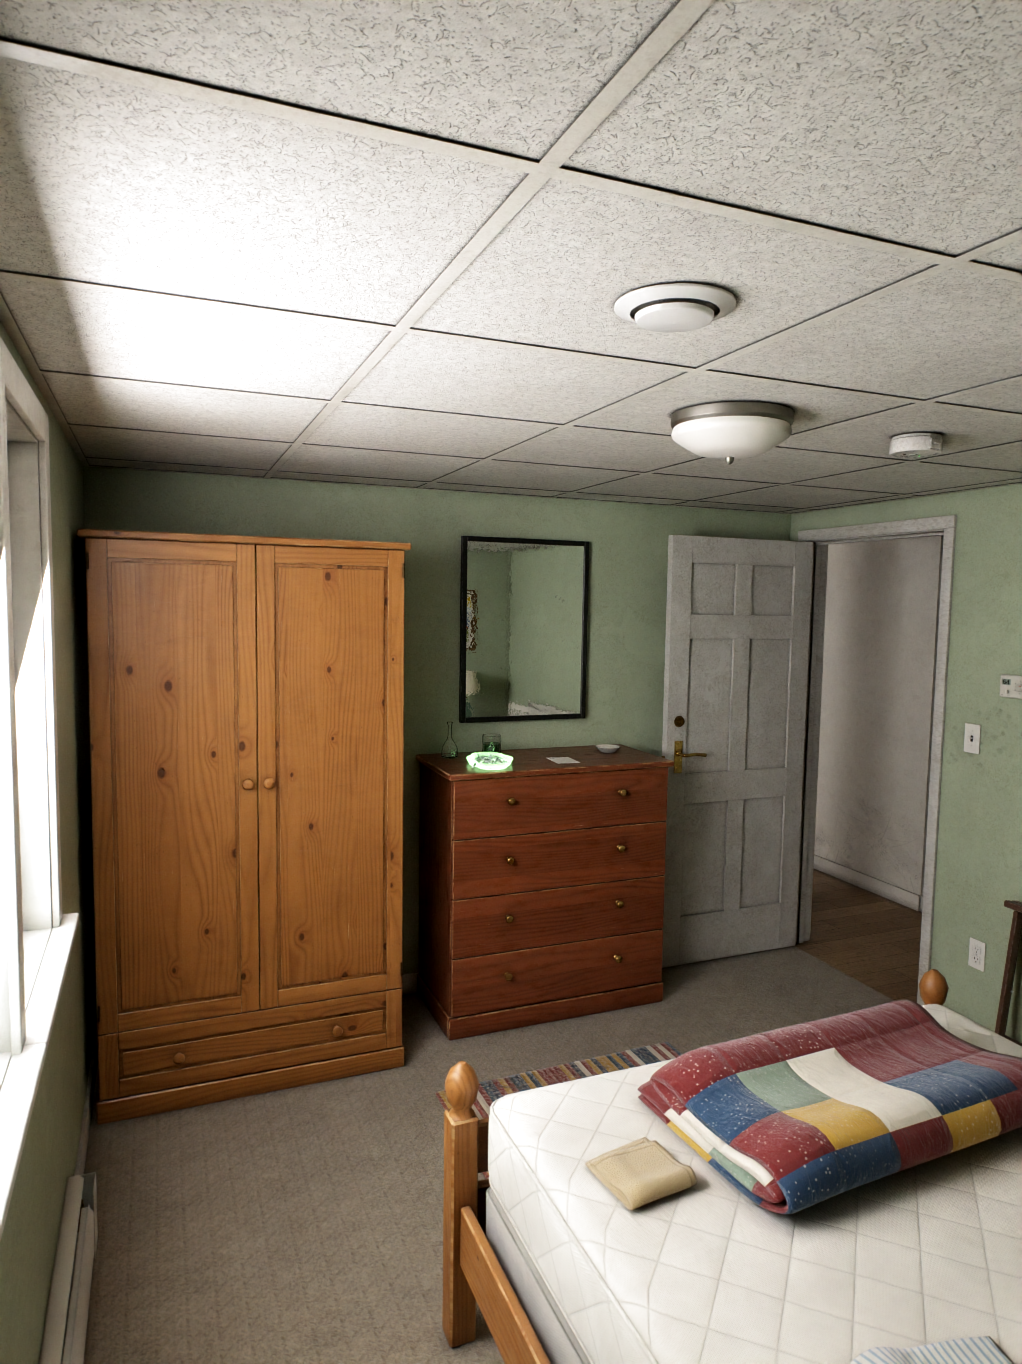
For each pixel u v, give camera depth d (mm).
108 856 2740
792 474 3082
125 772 2740
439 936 3491
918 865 4923
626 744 4099
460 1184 1952
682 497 3779
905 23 706
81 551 3020
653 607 4092
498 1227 1879
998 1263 1446
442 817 3426
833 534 4062
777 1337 1292
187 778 2812
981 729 3363
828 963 4174
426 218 1078
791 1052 1899
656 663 4124
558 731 3957
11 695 1436
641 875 3643
